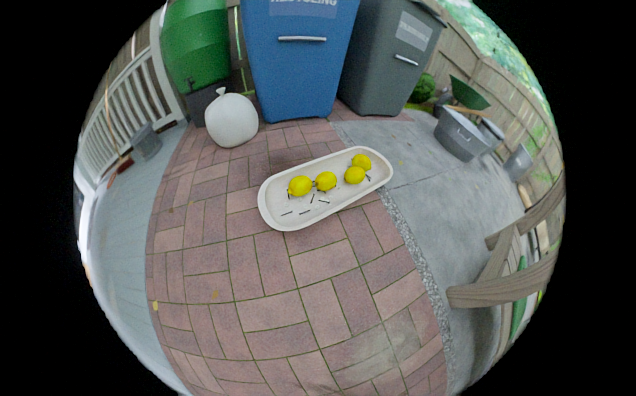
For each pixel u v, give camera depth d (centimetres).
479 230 48.7
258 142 69.3
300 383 17.4
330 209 47.2
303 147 69.0
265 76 52.4
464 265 39.0
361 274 38.9
